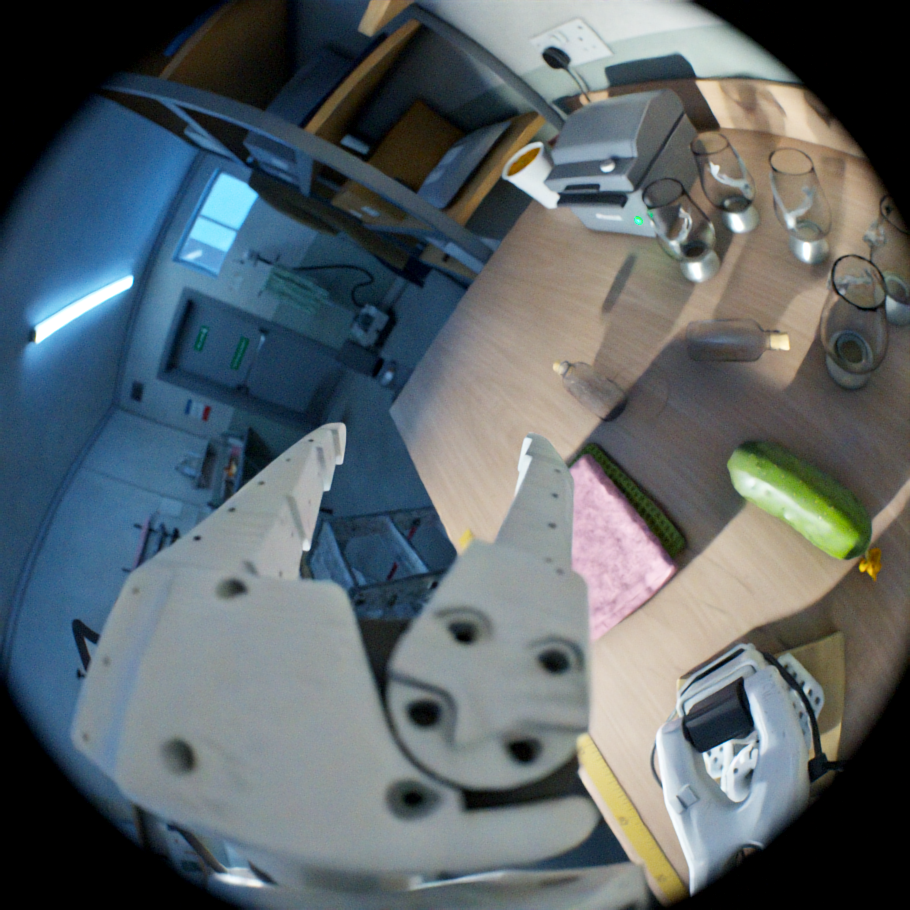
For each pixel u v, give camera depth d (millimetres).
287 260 2943
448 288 2738
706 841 51
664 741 113
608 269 410
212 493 3090
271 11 276
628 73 303
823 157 147
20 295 657
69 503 1756
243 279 2863
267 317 3187
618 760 220
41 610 1039
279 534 63
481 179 621
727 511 239
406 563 1183
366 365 3386
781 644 163
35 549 1237
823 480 151
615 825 180
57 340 1214
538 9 237
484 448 500
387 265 2465
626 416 345
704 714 106
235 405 3539
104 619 1435
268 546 57
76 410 1842
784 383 217
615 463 341
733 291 268
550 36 291
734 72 160
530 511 69
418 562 1137
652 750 175
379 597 977
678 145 271
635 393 342
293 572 69
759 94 157
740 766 100
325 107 415
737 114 224
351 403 3597
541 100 509
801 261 202
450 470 544
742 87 169
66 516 1666
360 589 947
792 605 168
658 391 321
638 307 362
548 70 402
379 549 2359
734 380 258
